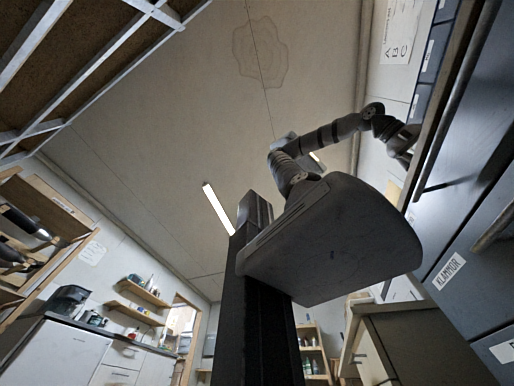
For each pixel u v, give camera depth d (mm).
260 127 1505
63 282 1747
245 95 1353
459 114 254
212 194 1968
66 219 1603
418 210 376
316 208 262
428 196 342
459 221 292
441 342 403
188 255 2947
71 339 1240
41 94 799
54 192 1553
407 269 342
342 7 1029
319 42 1133
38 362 1072
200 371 3162
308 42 1136
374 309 490
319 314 3146
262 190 1953
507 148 211
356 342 640
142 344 1761
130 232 2563
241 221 638
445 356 386
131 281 2209
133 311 2188
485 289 276
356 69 1213
